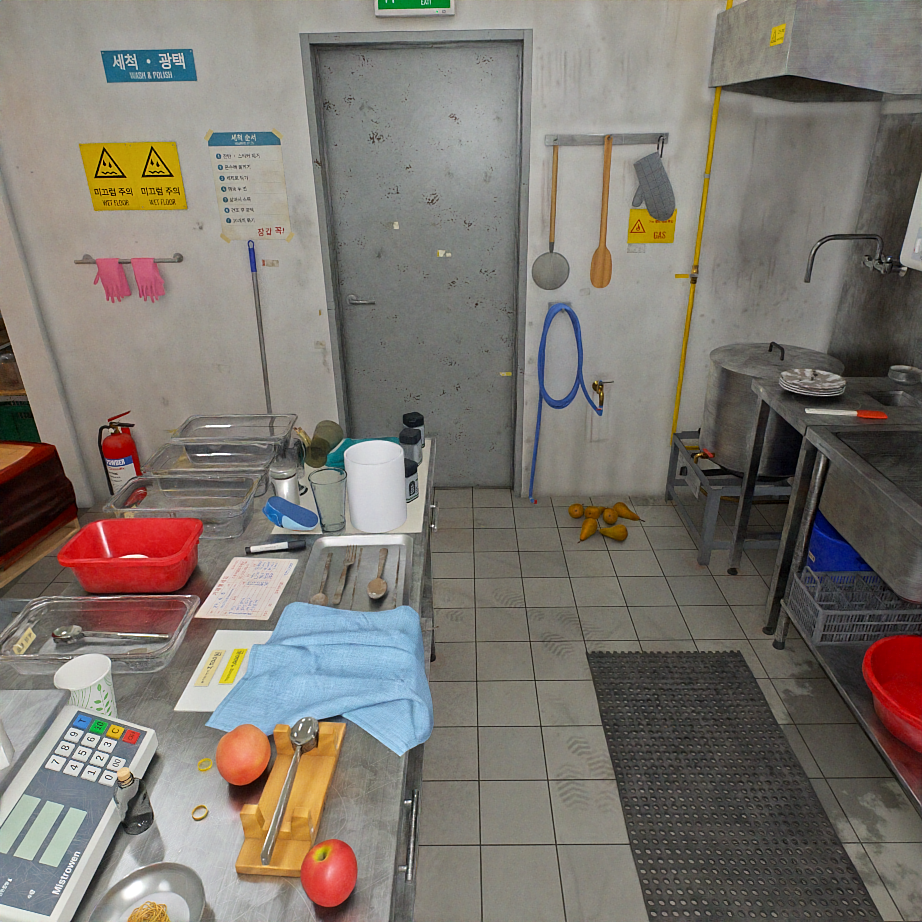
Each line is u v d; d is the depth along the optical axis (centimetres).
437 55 276.5
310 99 273.8
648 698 225.7
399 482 159.7
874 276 279.9
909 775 175.3
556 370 322.4
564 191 288.3
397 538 157.5
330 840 85.5
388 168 294.8
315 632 127.7
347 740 106.9
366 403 341.9
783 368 270.3
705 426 297.3
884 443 212.3
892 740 185.3
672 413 331.6
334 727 101.2
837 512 207.7
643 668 238.2
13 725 95.2
